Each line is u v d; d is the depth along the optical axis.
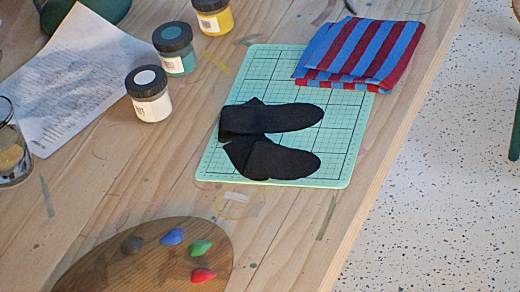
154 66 1.775
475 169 2.665
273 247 1.554
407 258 2.510
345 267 2.524
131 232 1.617
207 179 1.669
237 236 1.581
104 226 1.641
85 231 1.640
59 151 1.778
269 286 1.506
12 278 1.598
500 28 3.018
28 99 1.886
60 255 1.615
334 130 1.695
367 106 1.720
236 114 1.745
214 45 1.900
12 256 1.630
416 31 1.805
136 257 1.580
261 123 1.729
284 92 1.777
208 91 1.816
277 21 1.916
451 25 1.837
